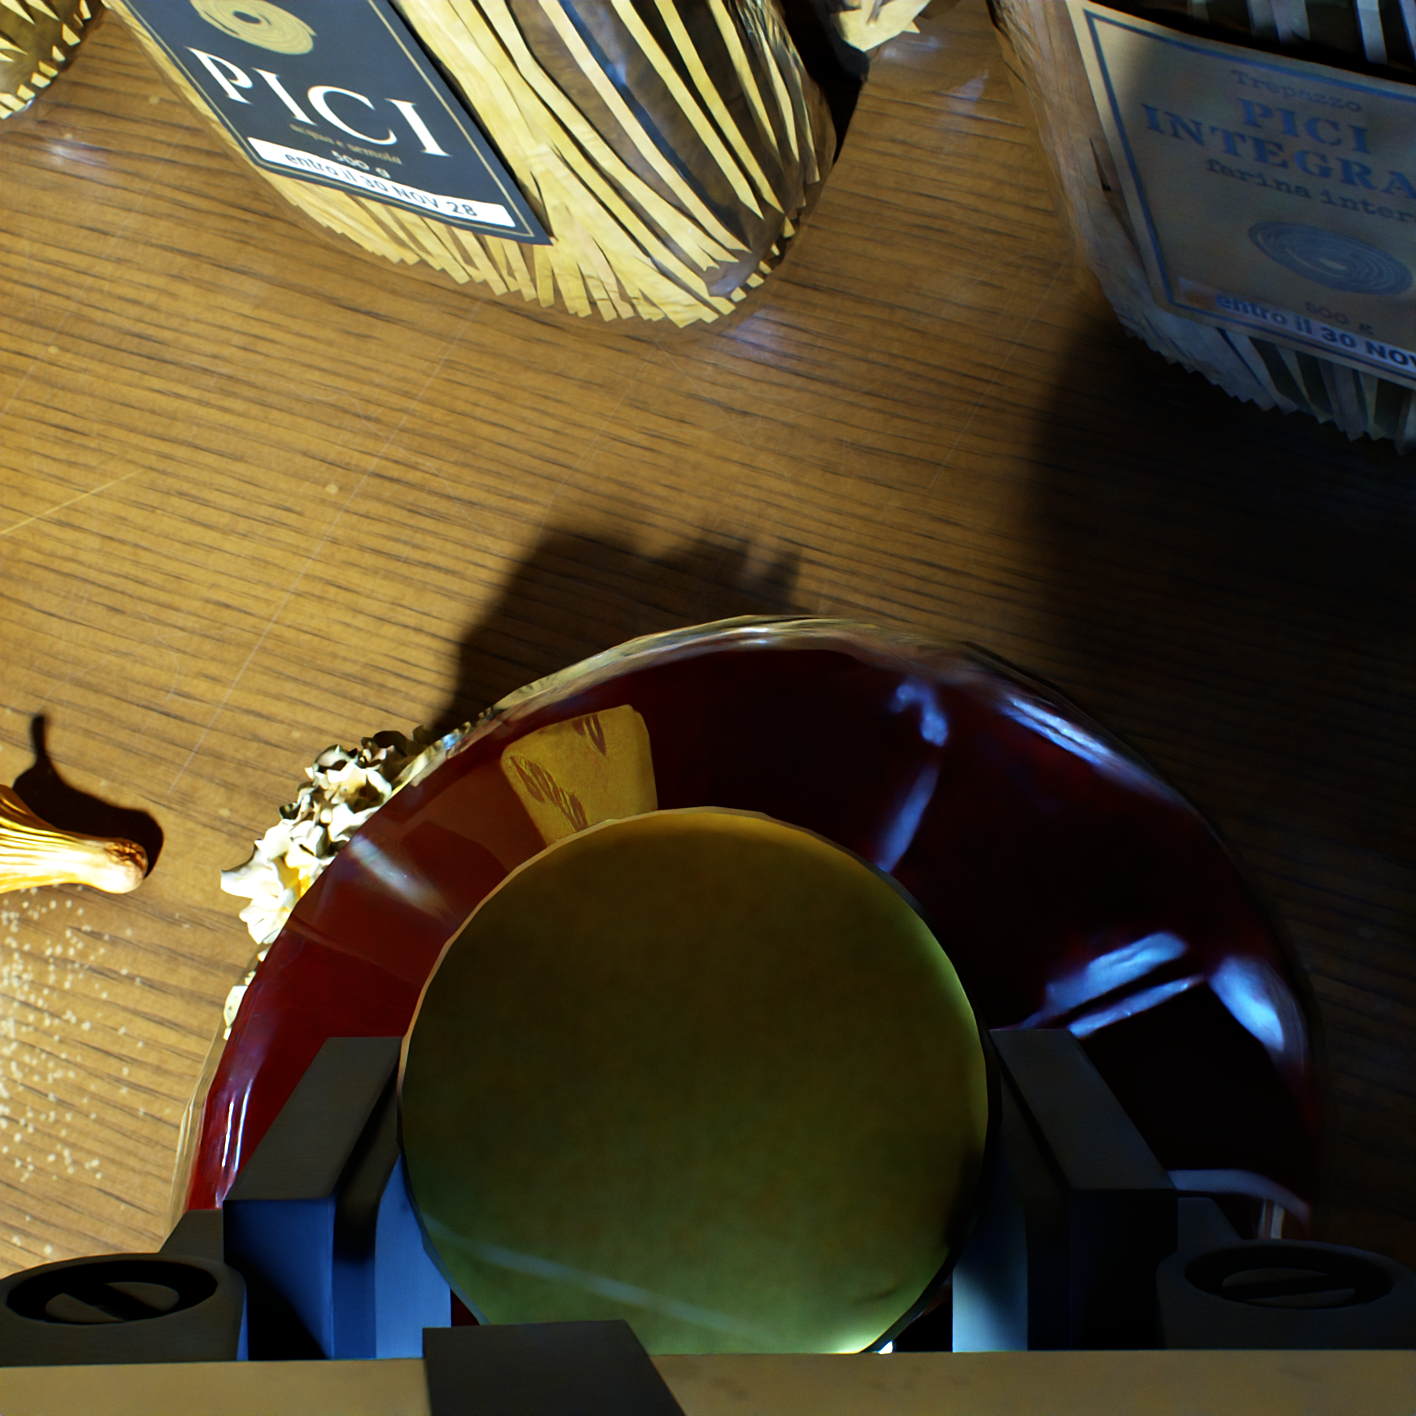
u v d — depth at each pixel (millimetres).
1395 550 446
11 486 541
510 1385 81
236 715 505
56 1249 476
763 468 488
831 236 502
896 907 141
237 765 501
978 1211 139
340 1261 128
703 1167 138
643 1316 136
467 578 500
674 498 492
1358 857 429
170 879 496
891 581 472
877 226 499
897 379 486
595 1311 136
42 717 518
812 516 482
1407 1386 85
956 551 470
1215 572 454
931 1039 139
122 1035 488
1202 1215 150
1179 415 466
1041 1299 128
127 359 543
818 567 478
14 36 554
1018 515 469
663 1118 139
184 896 494
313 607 508
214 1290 122
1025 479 471
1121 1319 127
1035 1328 128
